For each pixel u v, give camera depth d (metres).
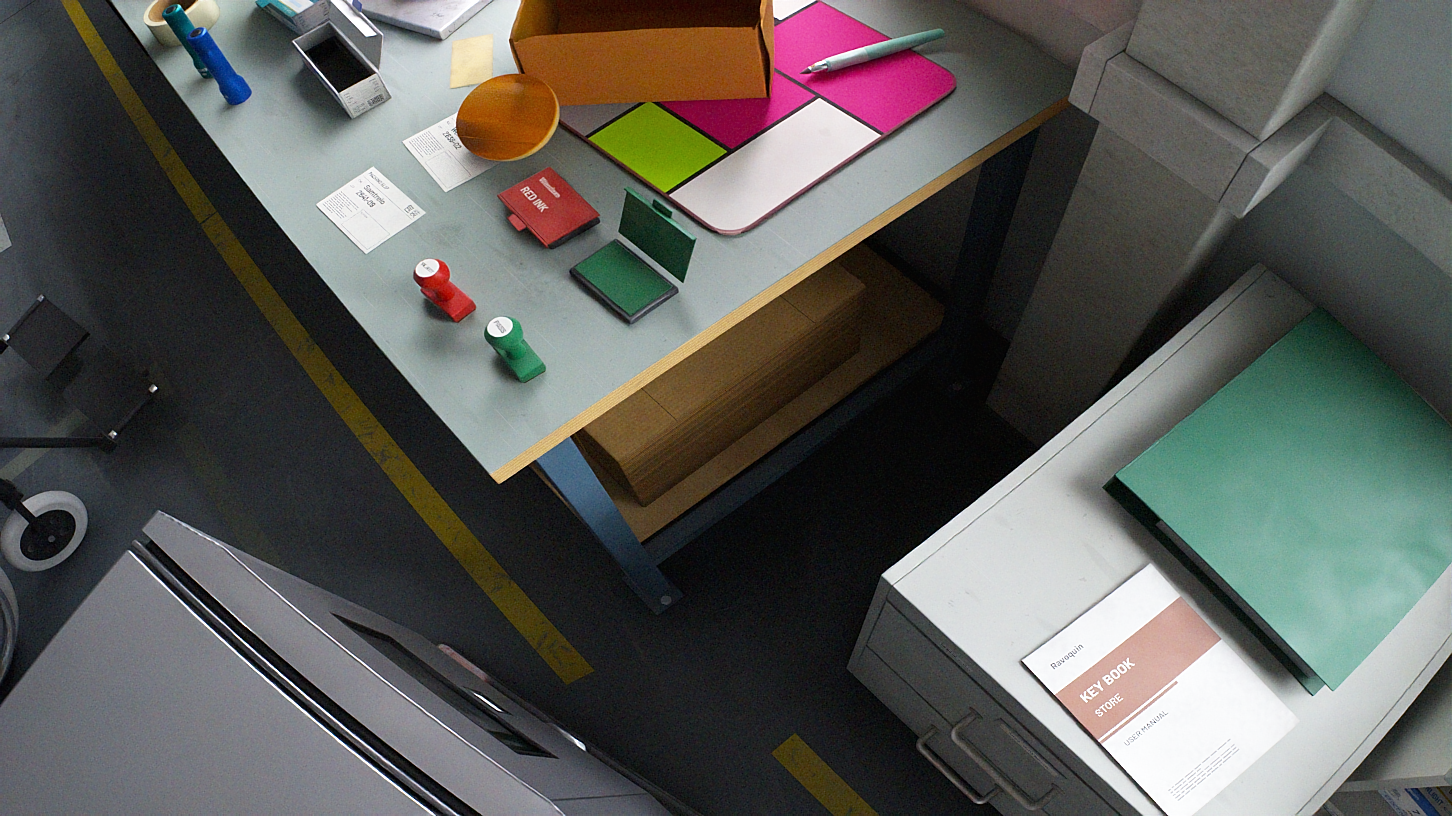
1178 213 0.879
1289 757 0.725
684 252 0.839
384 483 1.677
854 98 0.965
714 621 1.533
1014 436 1.526
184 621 0.757
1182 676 0.764
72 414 1.792
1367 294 0.883
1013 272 1.426
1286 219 0.910
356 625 0.906
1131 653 0.777
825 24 1.019
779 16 1.030
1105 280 1.056
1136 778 0.729
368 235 0.932
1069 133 1.095
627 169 0.940
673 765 1.434
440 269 0.826
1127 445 0.866
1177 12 0.694
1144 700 0.758
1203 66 0.717
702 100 0.976
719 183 0.924
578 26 1.042
